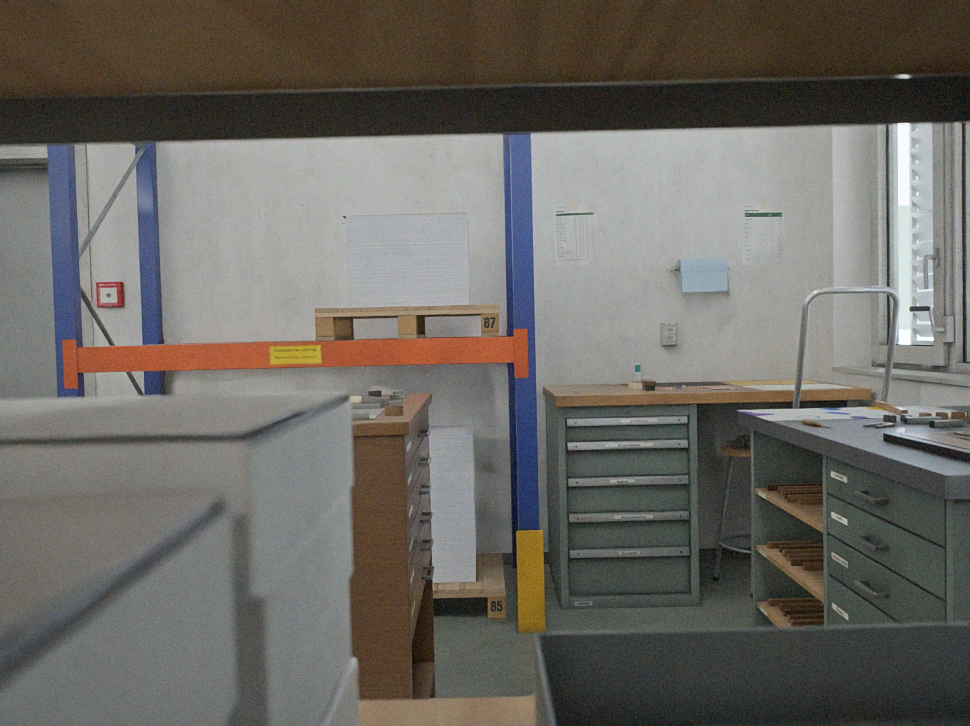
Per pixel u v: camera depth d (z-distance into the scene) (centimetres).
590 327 417.7
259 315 417.7
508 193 406.5
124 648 19.0
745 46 49.9
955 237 317.4
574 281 416.9
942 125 320.5
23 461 30.0
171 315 417.8
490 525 421.4
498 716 55.3
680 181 415.1
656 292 417.1
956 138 316.0
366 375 418.7
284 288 417.2
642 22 45.6
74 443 31.9
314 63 51.1
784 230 415.8
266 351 325.3
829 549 207.1
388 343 325.1
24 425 33.5
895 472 166.9
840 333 387.7
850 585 195.7
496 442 419.9
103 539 21.7
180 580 22.8
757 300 417.2
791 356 418.2
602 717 52.4
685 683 52.3
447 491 348.9
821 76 56.3
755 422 251.7
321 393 50.7
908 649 52.2
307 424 39.5
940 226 323.4
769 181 415.1
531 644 314.0
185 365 325.5
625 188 415.3
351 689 50.0
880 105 56.7
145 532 22.3
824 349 399.0
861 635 52.2
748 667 52.3
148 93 56.5
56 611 16.3
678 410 349.1
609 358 418.3
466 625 336.0
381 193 415.5
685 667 52.3
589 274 416.8
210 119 56.8
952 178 318.3
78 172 414.1
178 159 415.0
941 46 50.8
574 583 354.6
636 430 352.2
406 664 186.2
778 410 265.4
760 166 414.8
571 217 415.7
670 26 46.3
